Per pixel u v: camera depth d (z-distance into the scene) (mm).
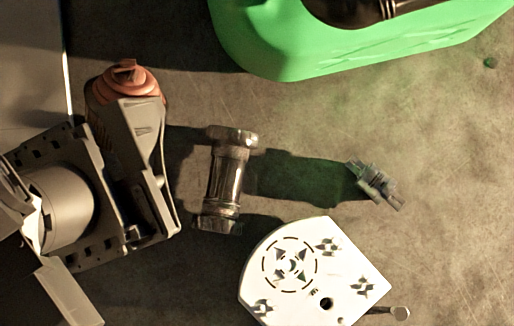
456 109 961
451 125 962
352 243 911
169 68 920
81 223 692
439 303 976
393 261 966
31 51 888
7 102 889
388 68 948
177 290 940
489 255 979
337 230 905
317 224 901
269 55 792
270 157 941
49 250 680
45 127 896
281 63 816
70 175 689
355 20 718
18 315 607
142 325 939
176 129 926
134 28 913
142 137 738
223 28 816
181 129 927
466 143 965
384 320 970
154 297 938
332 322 911
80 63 909
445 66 956
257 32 754
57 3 887
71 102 909
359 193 955
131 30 913
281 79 901
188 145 929
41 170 679
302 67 840
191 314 944
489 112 966
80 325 630
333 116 945
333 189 952
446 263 974
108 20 909
